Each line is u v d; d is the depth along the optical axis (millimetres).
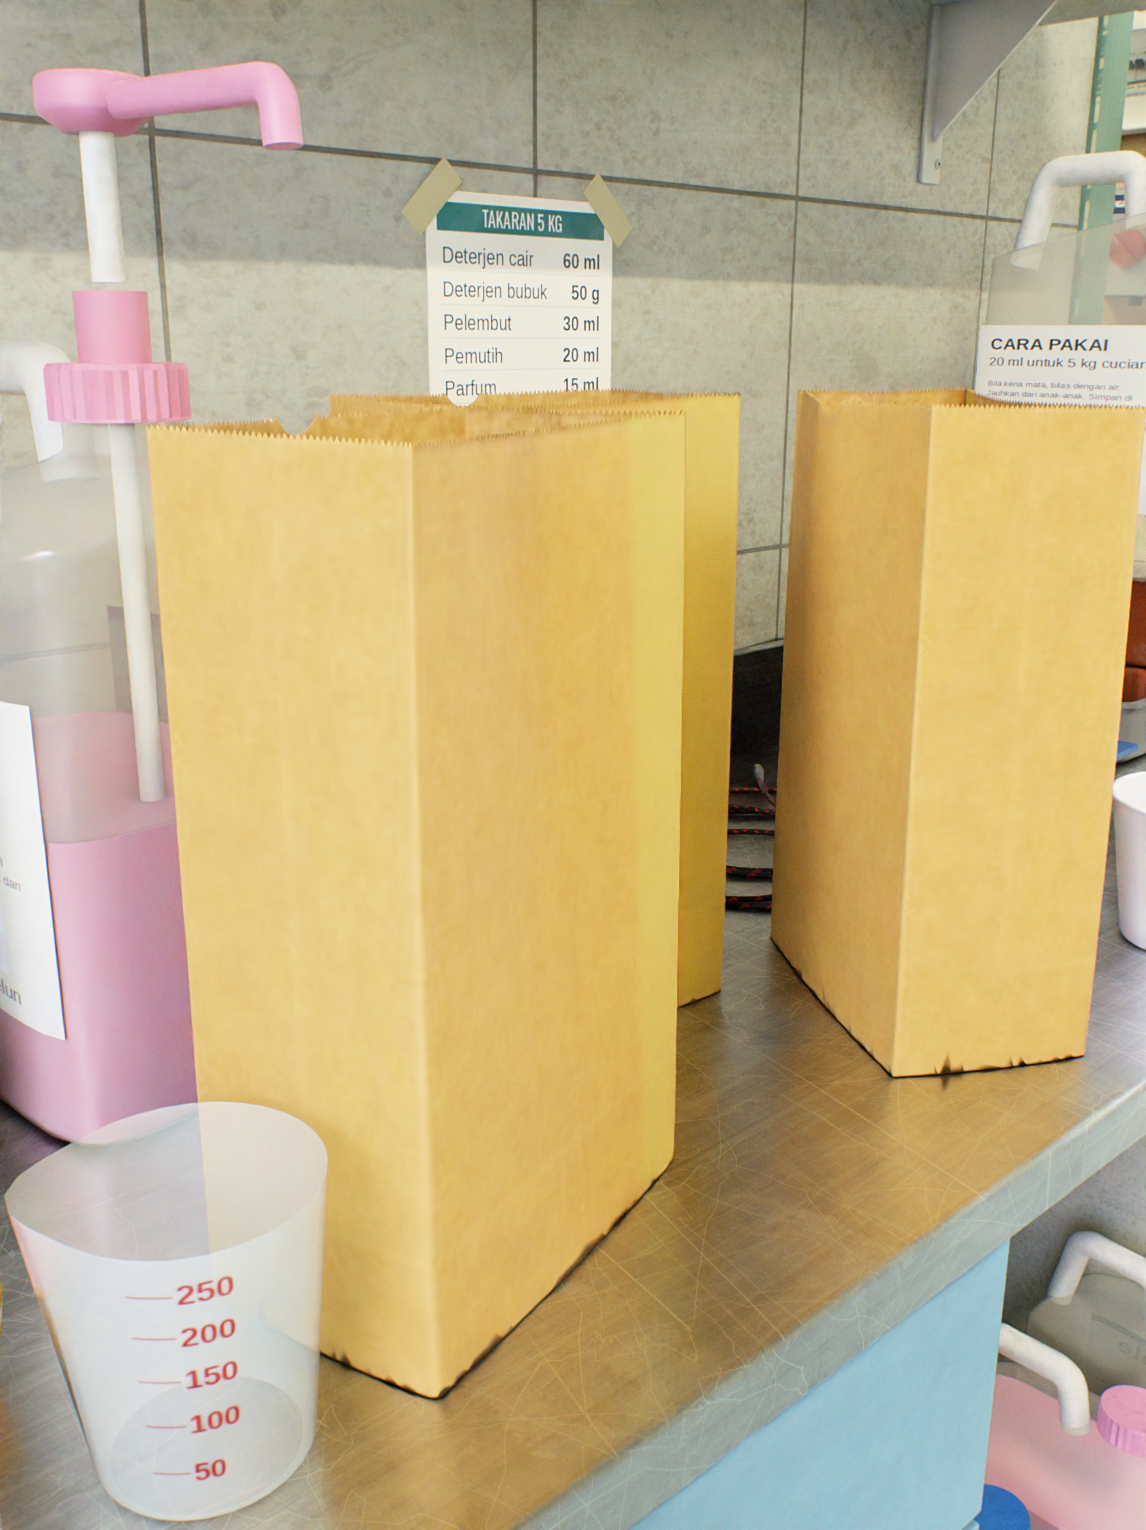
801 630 668
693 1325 461
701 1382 436
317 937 408
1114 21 1242
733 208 985
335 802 392
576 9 858
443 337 842
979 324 1215
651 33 902
